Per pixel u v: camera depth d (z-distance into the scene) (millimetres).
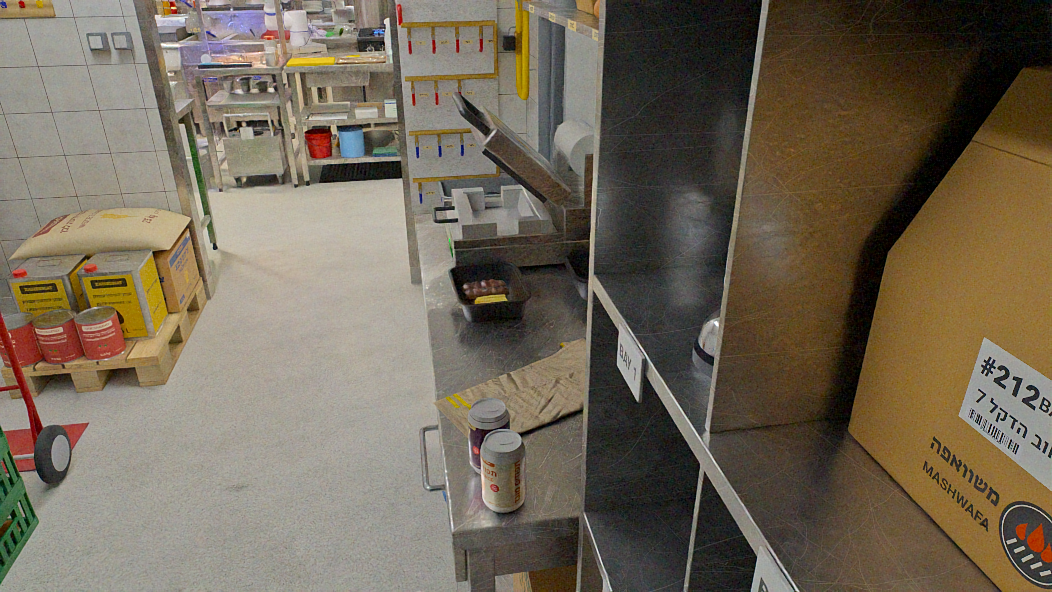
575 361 1428
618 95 726
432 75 3374
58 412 2827
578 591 1048
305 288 3843
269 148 5336
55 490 2418
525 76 3255
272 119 7673
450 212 2007
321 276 3983
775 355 522
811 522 460
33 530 2245
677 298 754
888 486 490
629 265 815
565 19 1536
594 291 814
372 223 4745
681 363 636
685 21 705
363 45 6801
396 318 3524
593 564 1020
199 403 2876
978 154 444
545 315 1618
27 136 3241
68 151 3299
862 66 435
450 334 1542
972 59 446
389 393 2930
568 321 1592
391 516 2296
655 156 762
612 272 815
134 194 3434
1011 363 387
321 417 2784
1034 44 449
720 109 751
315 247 4371
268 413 2810
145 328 3039
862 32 426
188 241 3502
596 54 3111
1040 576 380
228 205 5101
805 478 498
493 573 1105
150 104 3271
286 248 4360
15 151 3260
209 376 3057
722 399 532
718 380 523
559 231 1868
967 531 430
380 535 2222
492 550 1083
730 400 534
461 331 1554
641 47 709
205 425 2742
